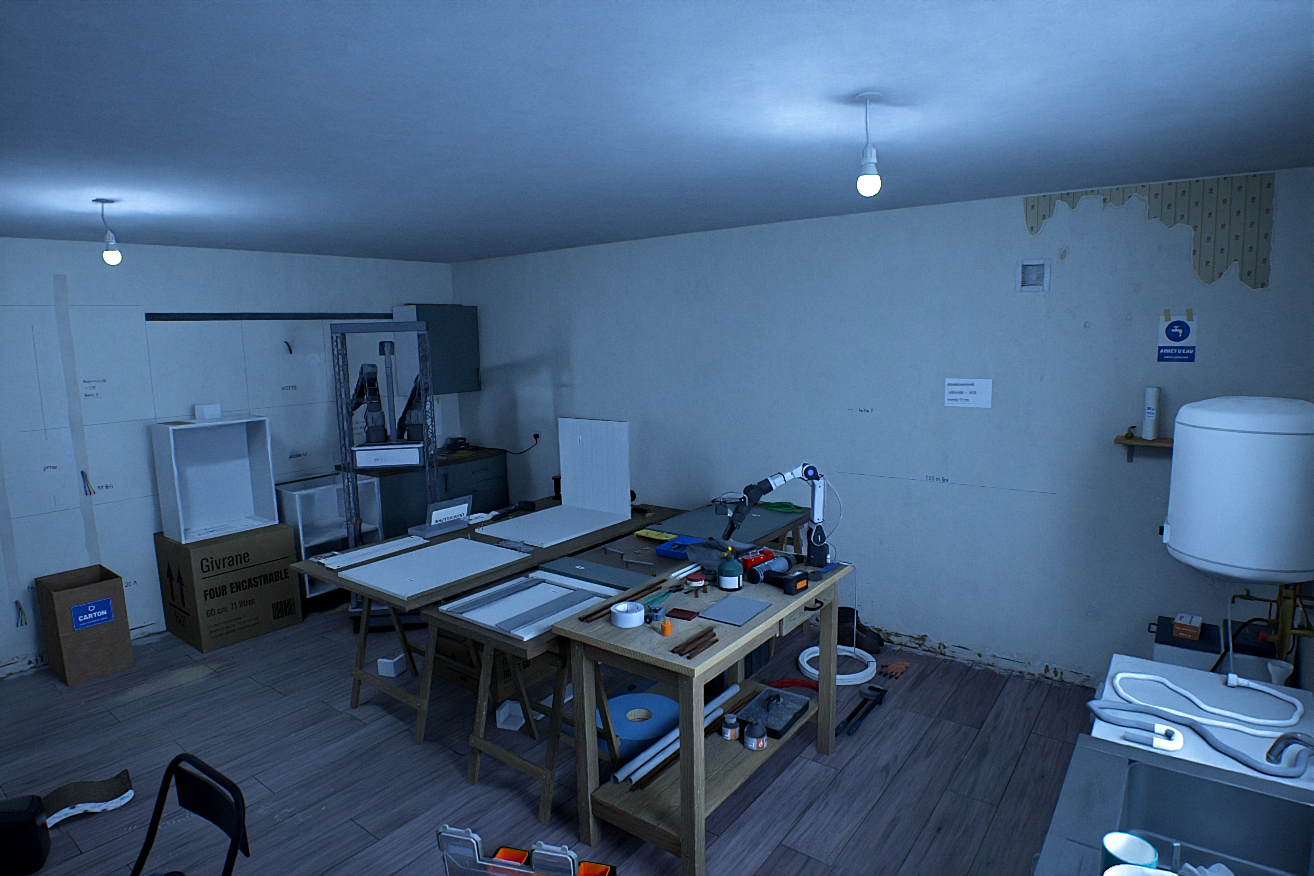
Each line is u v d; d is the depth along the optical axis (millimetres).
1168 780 1504
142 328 4472
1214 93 1973
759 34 1586
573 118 2186
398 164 2688
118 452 4412
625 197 3487
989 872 2417
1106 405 3463
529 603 2898
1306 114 2149
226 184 2892
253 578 4530
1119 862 1129
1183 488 2343
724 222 4356
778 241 4412
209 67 1655
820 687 3138
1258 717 1769
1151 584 3434
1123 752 1574
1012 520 3794
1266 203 2985
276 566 4644
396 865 2529
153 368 4539
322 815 2806
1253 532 2156
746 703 3206
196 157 2452
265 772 3095
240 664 4168
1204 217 3128
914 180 3199
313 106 1979
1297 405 2148
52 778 3024
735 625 2459
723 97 2020
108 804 2814
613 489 4384
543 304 5688
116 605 4046
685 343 4921
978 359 3799
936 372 3941
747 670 3869
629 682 3846
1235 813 1431
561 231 4570
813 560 3066
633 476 5348
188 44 1518
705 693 3740
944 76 1864
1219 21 1491
